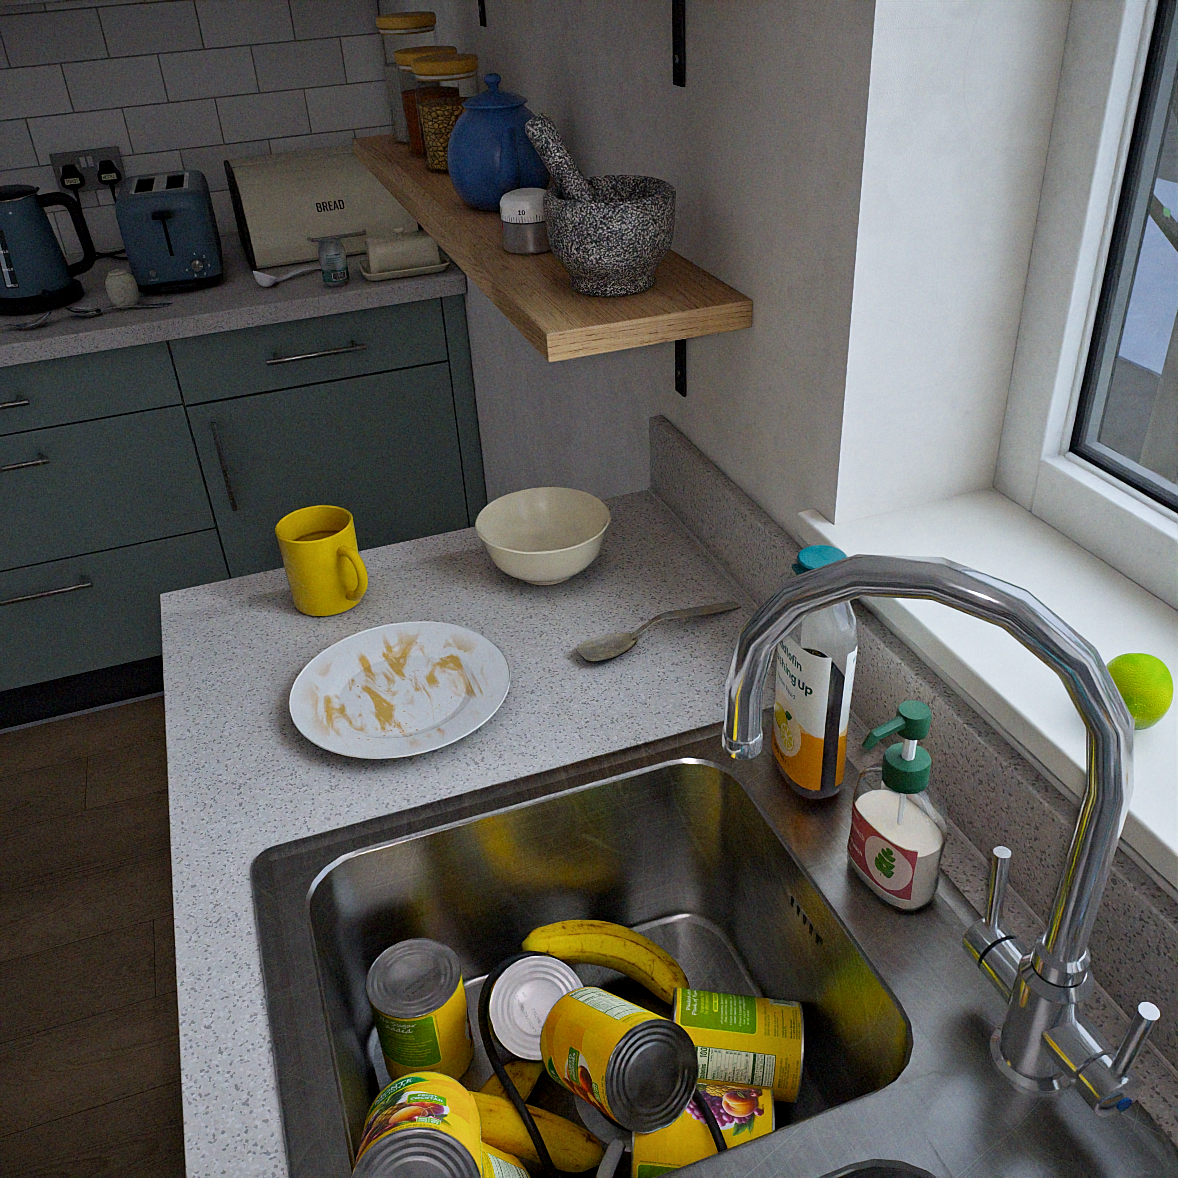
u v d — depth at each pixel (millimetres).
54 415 2115
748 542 1132
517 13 1529
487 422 2346
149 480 2243
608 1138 852
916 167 839
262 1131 682
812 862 845
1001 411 992
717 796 959
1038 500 975
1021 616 533
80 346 2034
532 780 936
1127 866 701
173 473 2253
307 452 2331
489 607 1174
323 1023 744
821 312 929
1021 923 789
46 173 2400
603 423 1575
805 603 589
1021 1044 666
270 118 2500
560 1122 812
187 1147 675
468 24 1784
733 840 960
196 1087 709
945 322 921
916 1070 693
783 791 913
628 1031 744
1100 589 881
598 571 1226
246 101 2465
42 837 2190
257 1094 703
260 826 910
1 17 2233
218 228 2578
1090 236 859
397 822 902
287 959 790
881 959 766
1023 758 791
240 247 2482
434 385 2354
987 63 816
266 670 1096
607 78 1267
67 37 2289
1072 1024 642
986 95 829
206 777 965
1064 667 534
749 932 963
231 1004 763
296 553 1128
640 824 970
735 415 1141
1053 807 748
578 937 935
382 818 906
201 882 860
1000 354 959
